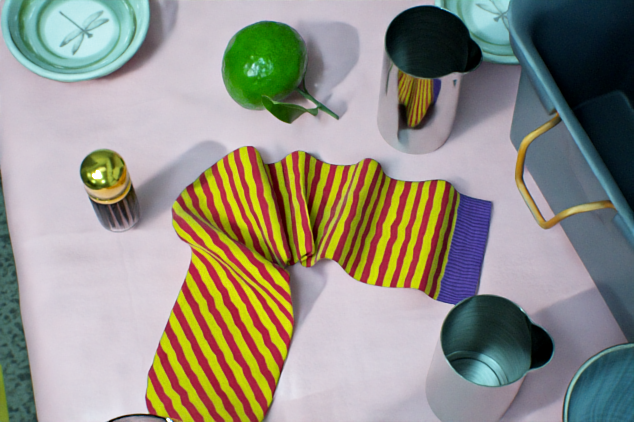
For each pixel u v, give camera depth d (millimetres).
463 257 726
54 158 754
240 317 711
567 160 677
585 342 705
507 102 773
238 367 696
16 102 773
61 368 698
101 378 693
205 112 772
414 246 718
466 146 760
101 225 740
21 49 772
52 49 783
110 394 689
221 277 720
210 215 737
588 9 674
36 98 774
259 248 728
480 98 775
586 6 671
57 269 723
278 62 724
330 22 798
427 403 691
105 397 688
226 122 769
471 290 715
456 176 751
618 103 768
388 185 746
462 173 752
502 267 725
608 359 611
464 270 722
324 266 727
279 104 732
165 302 717
